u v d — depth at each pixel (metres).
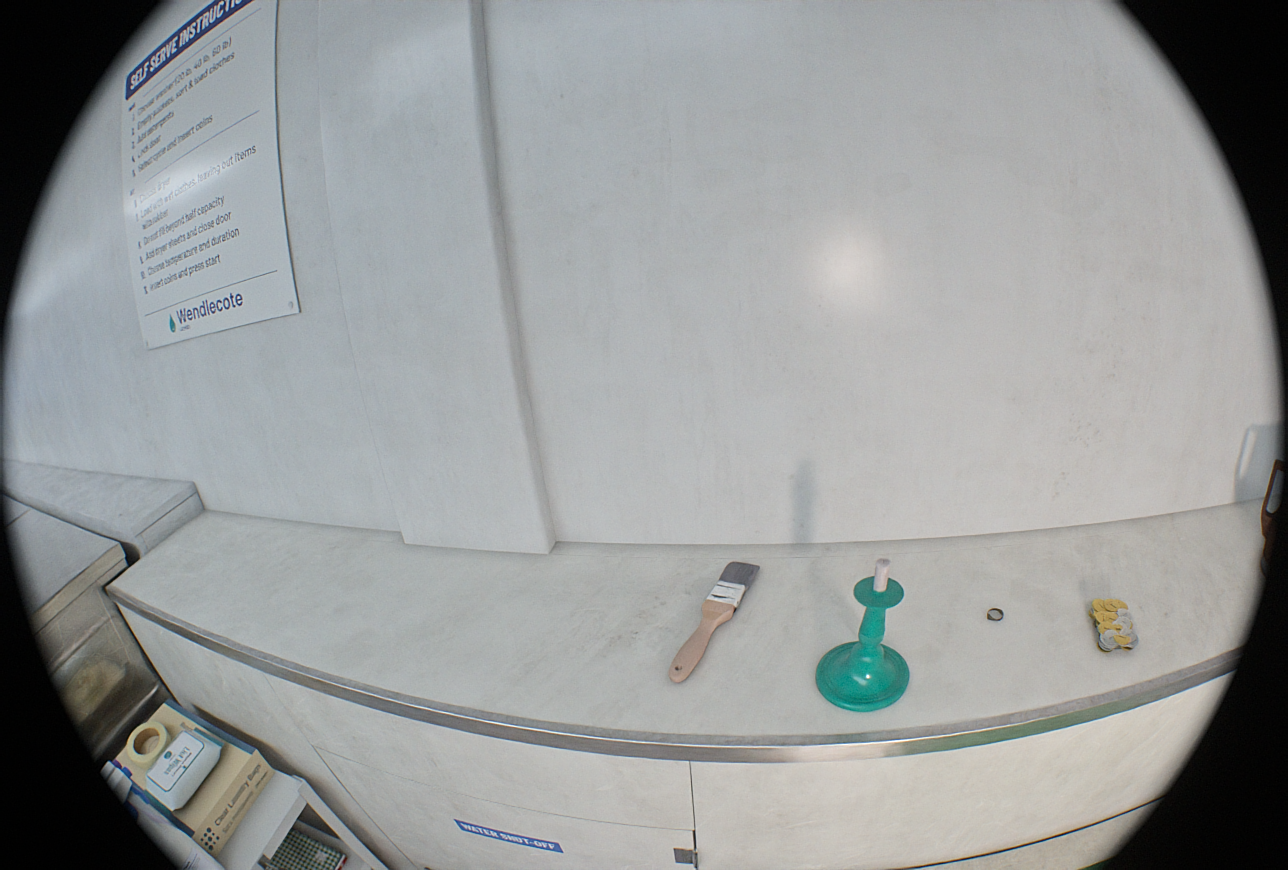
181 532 0.941
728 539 0.803
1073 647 0.481
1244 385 0.529
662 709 0.533
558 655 0.623
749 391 0.716
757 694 0.536
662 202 0.646
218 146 0.698
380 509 0.909
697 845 0.586
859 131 0.568
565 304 0.716
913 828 0.518
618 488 0.803
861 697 0.496
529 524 0.813
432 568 0.808
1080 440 0.644
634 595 0.719
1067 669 0.455
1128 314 0.562
